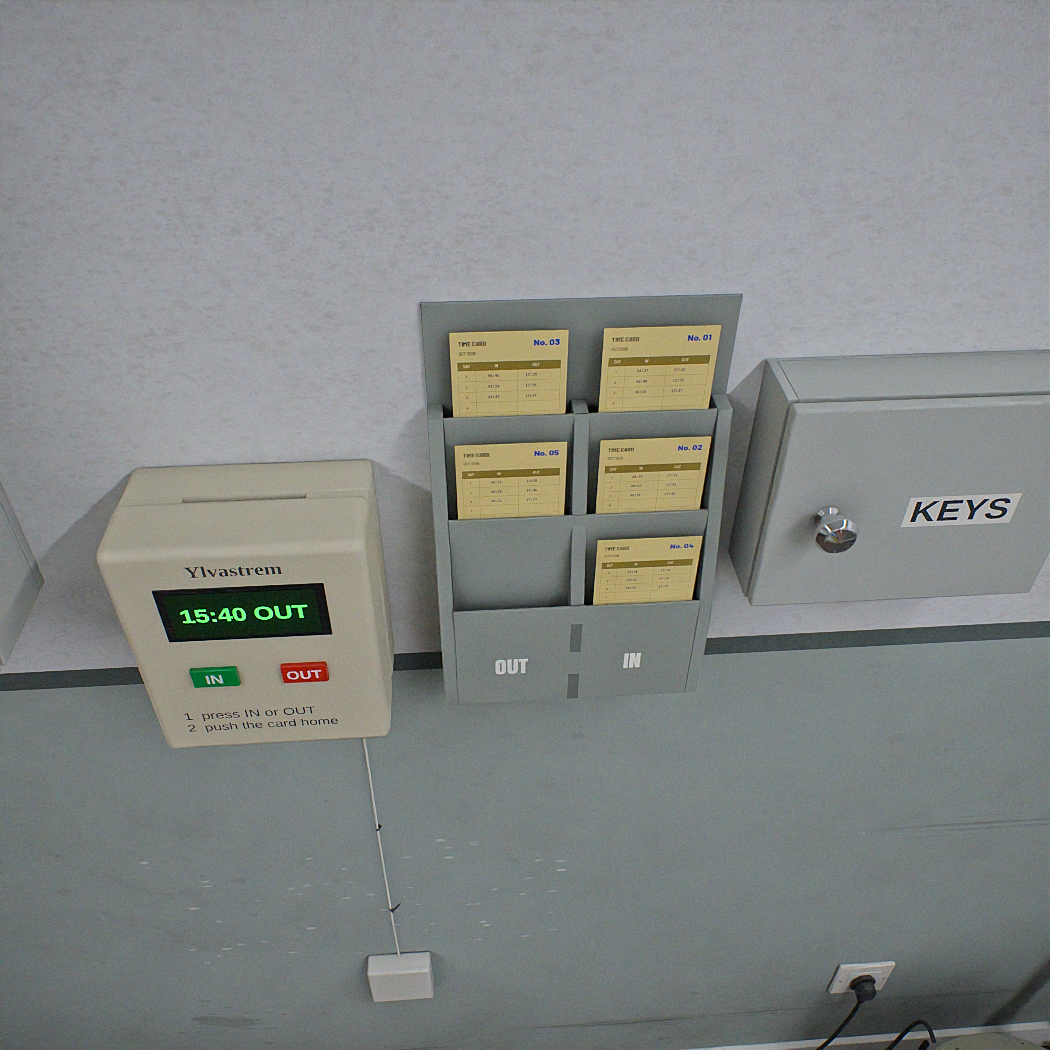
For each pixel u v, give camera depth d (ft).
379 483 2.538
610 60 1.896
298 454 2.457
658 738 3.363
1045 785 3.755
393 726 3.207
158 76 1.853
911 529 2.460
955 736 3.492
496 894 3.982
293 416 2.381
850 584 2.576
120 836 3.503
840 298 2.282
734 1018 5.000
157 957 4.111
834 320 2.320
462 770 3.398
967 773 3.658
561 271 2.182
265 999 4.448
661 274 2.206
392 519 2.622
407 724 3.206
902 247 2.208
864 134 2.030
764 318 2.302
